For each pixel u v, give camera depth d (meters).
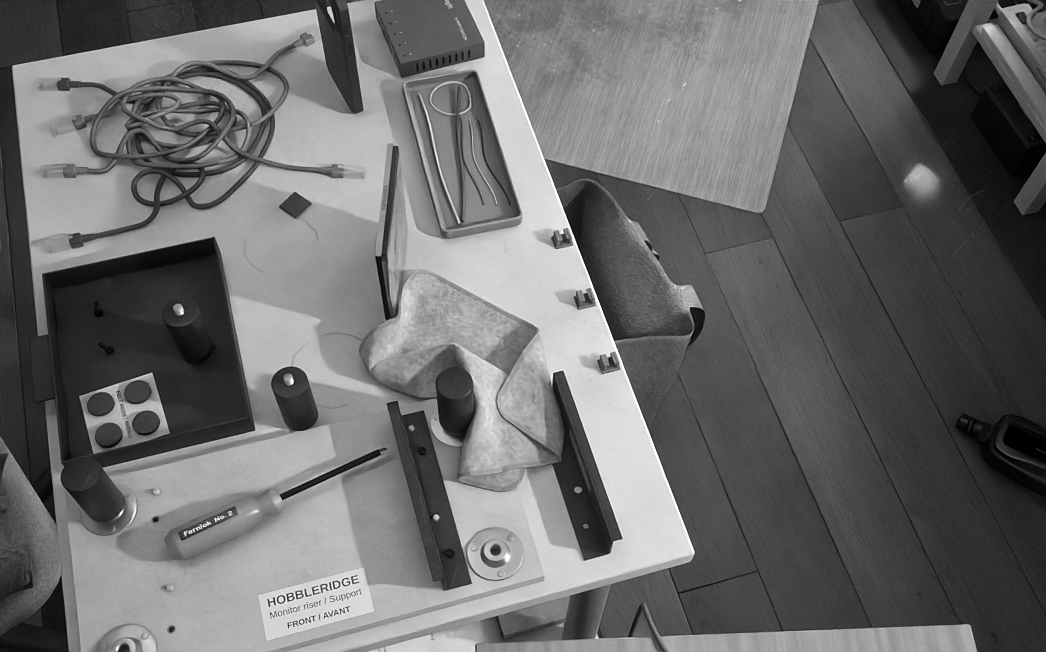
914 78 2.236
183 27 2.257
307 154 1.224
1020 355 1.928
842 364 1.911
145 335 1.106
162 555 0.982
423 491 1.015
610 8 2.307
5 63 2.199
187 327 1.036
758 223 2.052
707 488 1.793
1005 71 2.036
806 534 1.759
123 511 0.999
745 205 2.069
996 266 2.018
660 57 2.244
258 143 1.227
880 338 1.938
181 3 2.289
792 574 1.727
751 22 2.297
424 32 1.282
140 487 1.013
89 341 1.102
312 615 0.959
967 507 1.788
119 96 1.222
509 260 1.162
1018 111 2.084
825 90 2.215
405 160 1.224
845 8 2.327
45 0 2.284
